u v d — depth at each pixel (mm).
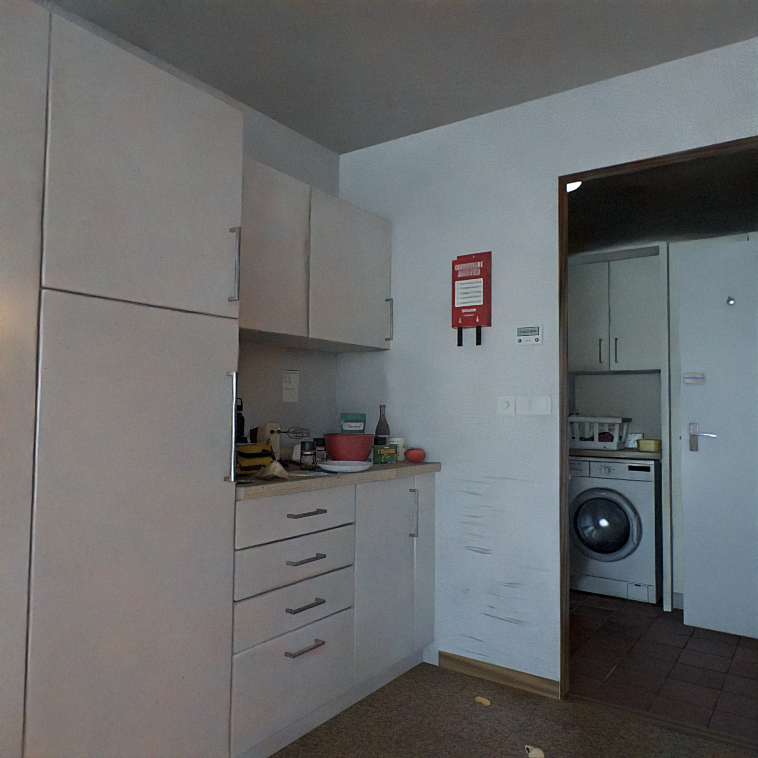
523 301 2668
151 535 1653
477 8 2077
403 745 2145
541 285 2626
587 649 3034
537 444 2603
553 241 2605
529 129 2689
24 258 1402
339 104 2741
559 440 2547
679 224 4271
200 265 1802
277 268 2417
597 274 4174
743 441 3254
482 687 2601
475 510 2749
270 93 2652
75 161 1504
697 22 2138
